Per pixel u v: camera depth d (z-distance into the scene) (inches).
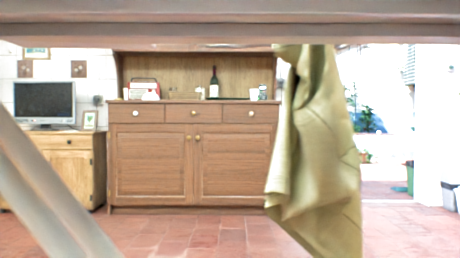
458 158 151.36
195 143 135.05
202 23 15.70
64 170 136.99
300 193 23.94
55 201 15.01
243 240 109.38
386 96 353.19
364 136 332.69
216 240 109.27
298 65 23.72
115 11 12.18
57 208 15.05
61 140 136.42
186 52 141.30
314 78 24.40
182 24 15.69
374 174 236.65
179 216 135.16
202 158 135.36
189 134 134.99
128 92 141.99
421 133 157.42
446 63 148.69
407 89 352.84
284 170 22.90
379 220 131.41
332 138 22.32
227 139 134.96
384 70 352.61
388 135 332.47
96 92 152.07
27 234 113.90
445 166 151.48
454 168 151.47
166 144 135.20
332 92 23.11
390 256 97.39
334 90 23.27
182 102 134.18
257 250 101.29
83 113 141.78
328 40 19.19
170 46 139.39
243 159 135.08
